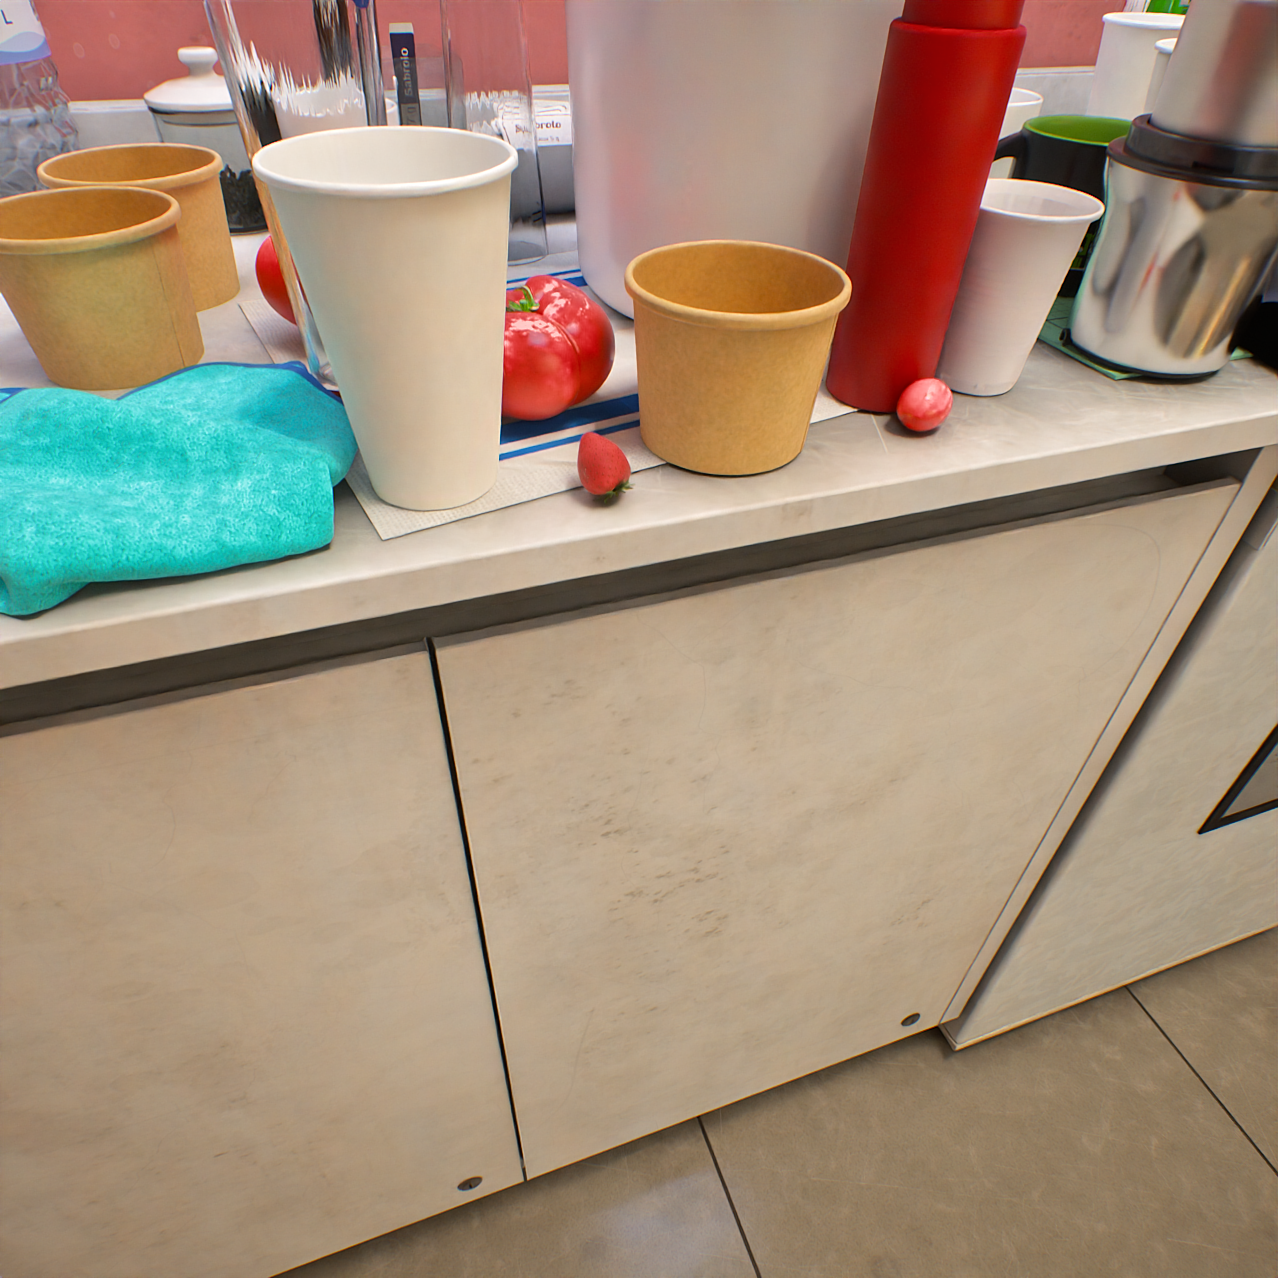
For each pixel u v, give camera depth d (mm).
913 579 474
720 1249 910
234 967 491
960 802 661
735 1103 1020
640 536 365
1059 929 889
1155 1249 918
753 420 372
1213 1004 1124
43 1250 626
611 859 550
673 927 635
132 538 312
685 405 372
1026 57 925
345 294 296
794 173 423
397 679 396
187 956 471
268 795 415
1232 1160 984
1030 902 845
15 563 296
